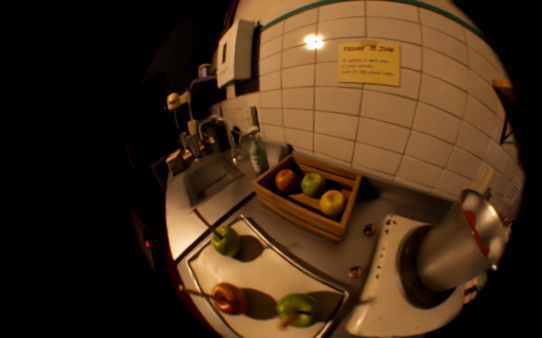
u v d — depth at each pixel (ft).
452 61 0.355
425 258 0.334
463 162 0.650
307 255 0.704
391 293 0.306
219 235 0.505
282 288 0.456
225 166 1.876
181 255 0.307
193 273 0.241
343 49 0.782
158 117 1.112
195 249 0.446
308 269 0.611
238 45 0.872
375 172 1.224
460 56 0.266
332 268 0.624
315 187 1.059
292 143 1.619
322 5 0.542
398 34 0.498
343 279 0.550
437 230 0.367
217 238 0.501
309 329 0.209
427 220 0.885
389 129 0.963
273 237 0.797
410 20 0.346
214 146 1.845
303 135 1.464
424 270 0.295
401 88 0.748
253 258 0.599
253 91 1.537
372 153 1.148
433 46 0.392
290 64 1.078
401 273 0.385
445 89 0.532
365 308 0.265
